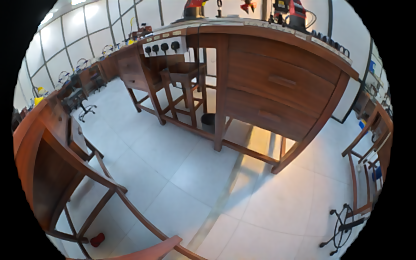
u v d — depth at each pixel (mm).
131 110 1485
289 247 291
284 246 314
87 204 513
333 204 353
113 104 1710
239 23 343
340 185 432
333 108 249
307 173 668
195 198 681
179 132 1124
